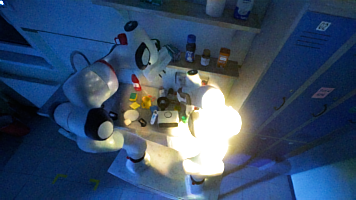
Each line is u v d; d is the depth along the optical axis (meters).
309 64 0.660
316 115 0.907
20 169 1.800
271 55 0.660
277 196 1.938
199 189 0.948
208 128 0.460
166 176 1.046
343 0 0.527
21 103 2.147
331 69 0.666
